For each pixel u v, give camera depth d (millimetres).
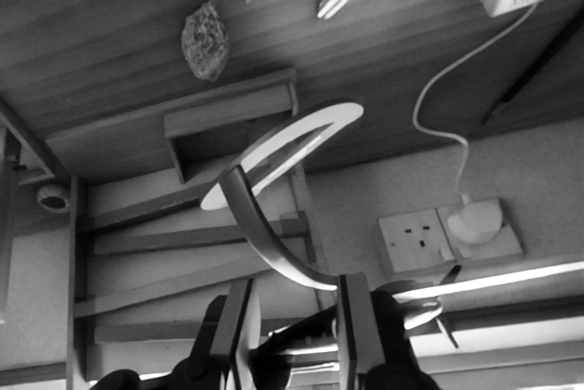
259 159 104
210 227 419
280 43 330
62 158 430
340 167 526
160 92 368
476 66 370
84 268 437
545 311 386
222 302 103
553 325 409
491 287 429
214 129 407
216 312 100
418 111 420
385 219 453
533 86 400
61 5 286
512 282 425
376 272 466
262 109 352
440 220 437
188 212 433
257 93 360
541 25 334
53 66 333
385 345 75
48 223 579
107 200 469
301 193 374
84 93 362
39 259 606
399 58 354
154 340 358
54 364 509
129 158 439
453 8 313
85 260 444
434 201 477
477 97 408
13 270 611
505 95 404
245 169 108
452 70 372
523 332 438
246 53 336
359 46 339
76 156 429
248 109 356
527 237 436
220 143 428
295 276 112
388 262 441
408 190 491
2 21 294
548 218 438
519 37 344
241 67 349
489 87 396
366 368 69
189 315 391
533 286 418
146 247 395
